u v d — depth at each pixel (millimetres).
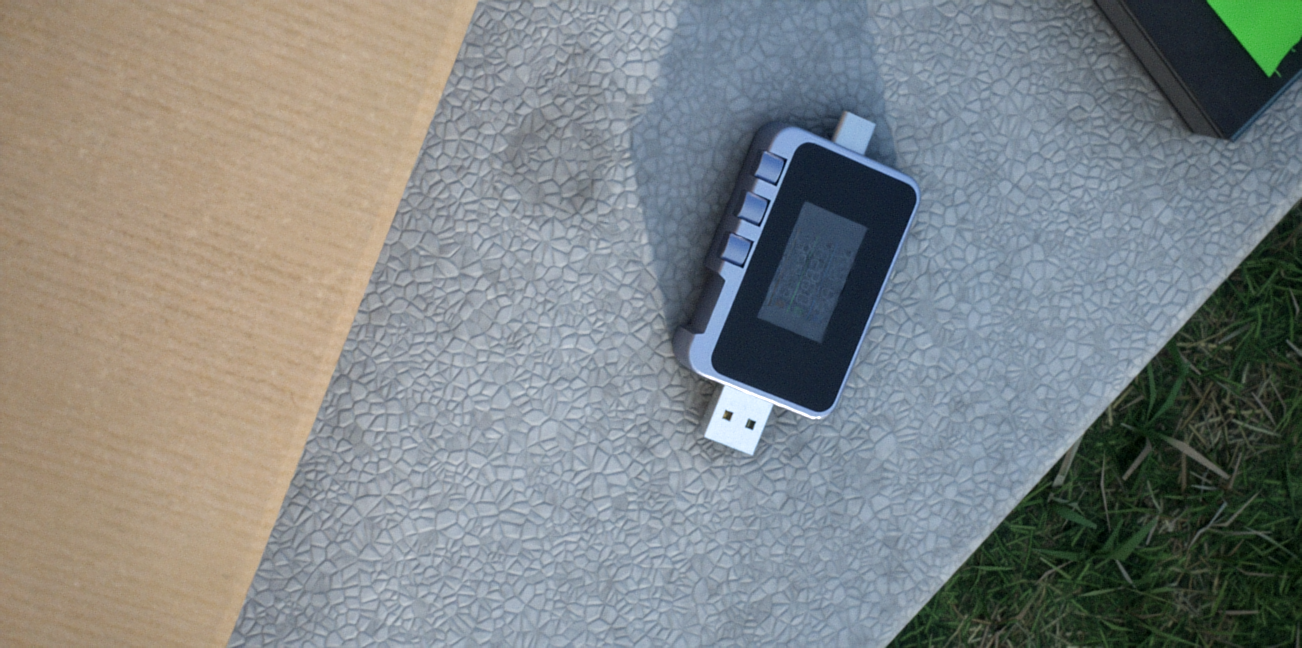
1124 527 1390
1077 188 528
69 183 375
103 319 380
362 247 390
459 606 505
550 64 491
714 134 503
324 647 498
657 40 497
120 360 382
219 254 384
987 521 536
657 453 511
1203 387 1389
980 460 533
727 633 523
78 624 387
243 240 384
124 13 374
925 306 523
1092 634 1395
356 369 491
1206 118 518
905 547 531
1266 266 1387
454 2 388
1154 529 1395
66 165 375
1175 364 1381
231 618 395
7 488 380
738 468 517
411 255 490
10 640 385
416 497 498
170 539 389
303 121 384
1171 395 1372
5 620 384
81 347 380
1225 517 1407
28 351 378
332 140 386
